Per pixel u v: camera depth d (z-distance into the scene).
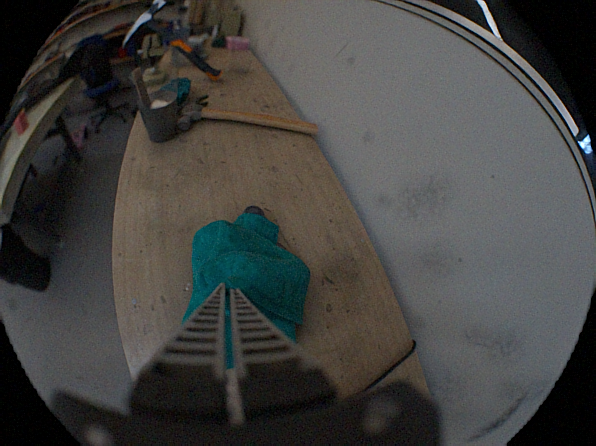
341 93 0.389
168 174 0.274
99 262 0.886
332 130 0.451
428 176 0.263
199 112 0.336
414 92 0.239
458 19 0.110
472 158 0.190
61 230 0.809
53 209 0.676
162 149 0.293
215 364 0.051
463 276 0.226
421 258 0.299
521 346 0.114
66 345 0.509
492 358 0.158
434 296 0.277
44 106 0.355
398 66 0.244
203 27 1.012
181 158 0.298
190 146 0.317
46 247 0.688
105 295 0.818
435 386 0.253
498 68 0.104
